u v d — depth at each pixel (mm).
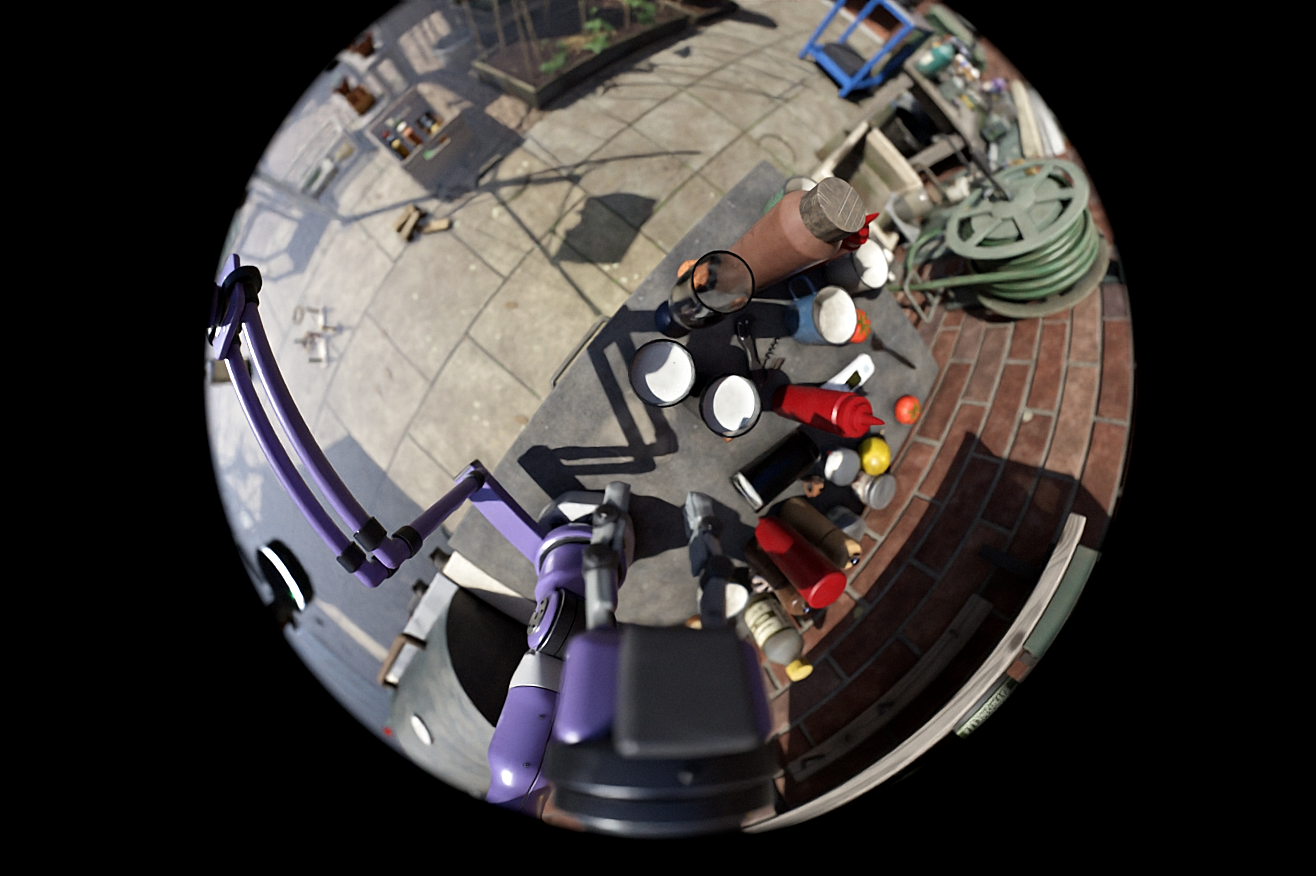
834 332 451
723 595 108
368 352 1096
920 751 75
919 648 249
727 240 450
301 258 933
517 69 999
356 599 1070
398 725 215
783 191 378
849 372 456
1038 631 81
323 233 964
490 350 1219
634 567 453
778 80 1379
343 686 711
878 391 515
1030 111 415
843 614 403
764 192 457
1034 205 257
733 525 477
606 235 1277
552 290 1253
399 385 1142
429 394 1173
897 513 464
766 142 1383
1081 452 185
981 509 317
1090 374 204
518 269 1218
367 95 642
